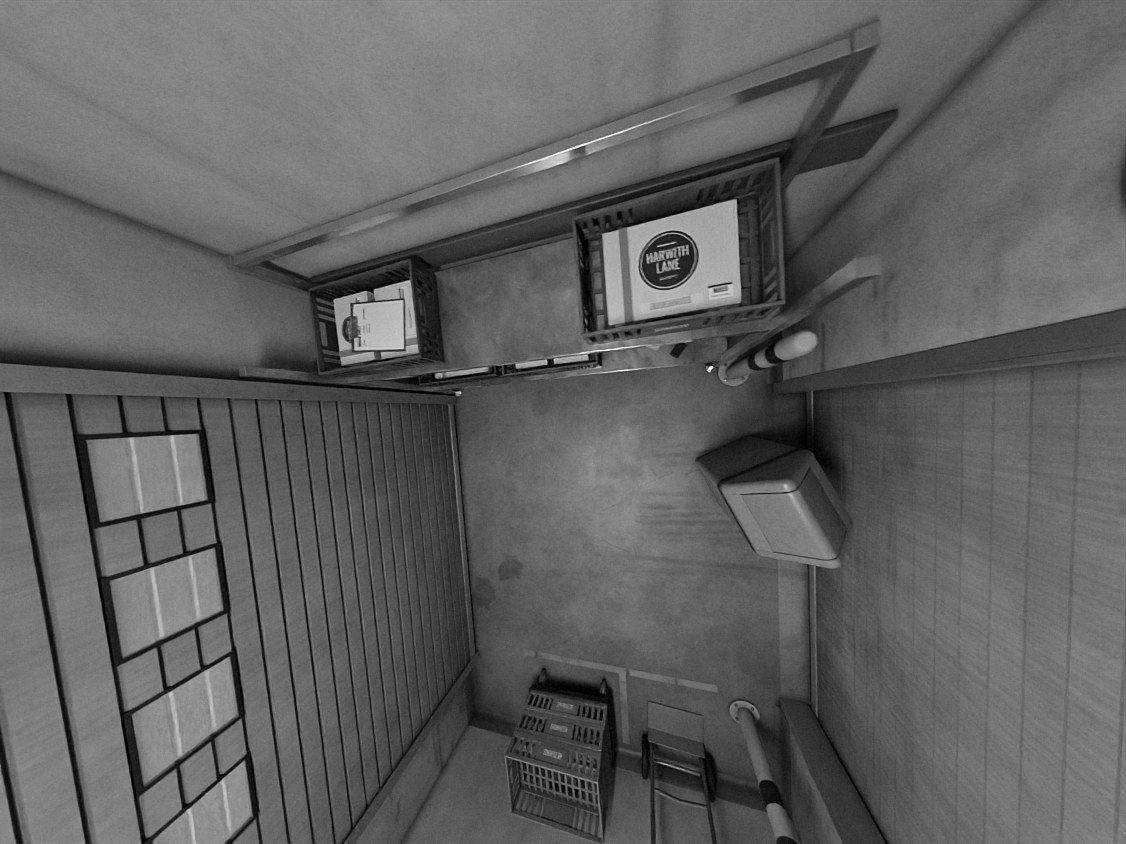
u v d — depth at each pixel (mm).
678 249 867
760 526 1078
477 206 924
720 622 1821
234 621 1024
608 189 888
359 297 1231
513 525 2195
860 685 1279
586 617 2080
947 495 866
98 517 779
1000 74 574
